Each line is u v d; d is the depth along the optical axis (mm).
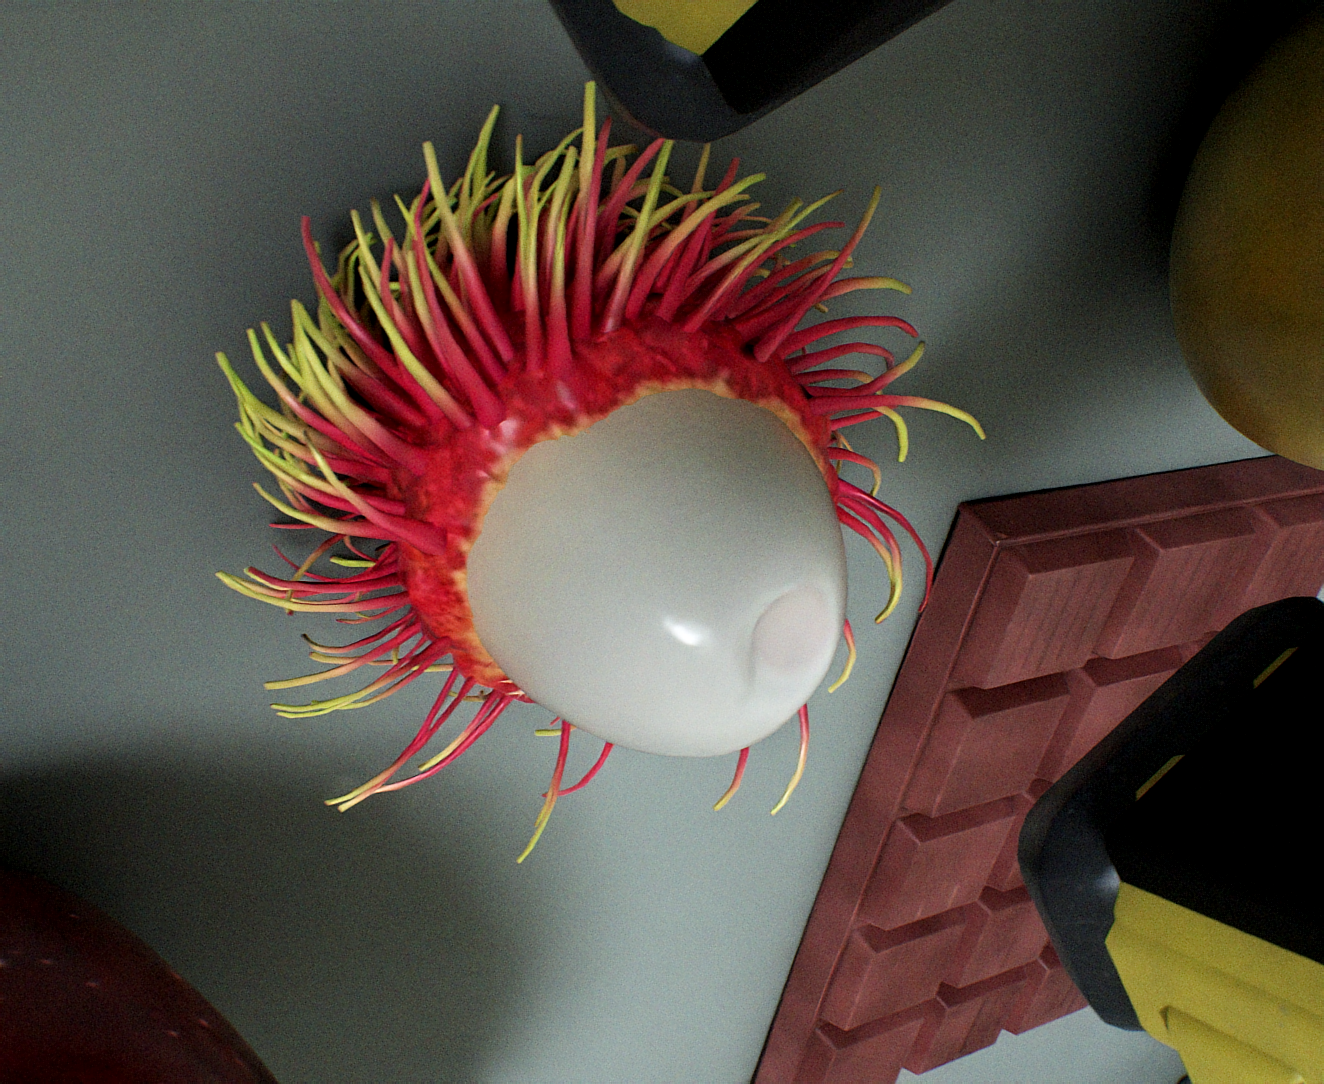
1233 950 59
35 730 118
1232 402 134
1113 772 67
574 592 90
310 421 99
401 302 110
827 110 120
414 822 148
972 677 169
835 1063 210
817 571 94
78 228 96
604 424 93
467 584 98
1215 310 128
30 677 115
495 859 158
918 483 156
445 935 162
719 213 121
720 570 89
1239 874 58
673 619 89
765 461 94
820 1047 209
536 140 108
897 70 121
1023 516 163
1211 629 196
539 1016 182
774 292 102
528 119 107
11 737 117
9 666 113
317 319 108
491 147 107
